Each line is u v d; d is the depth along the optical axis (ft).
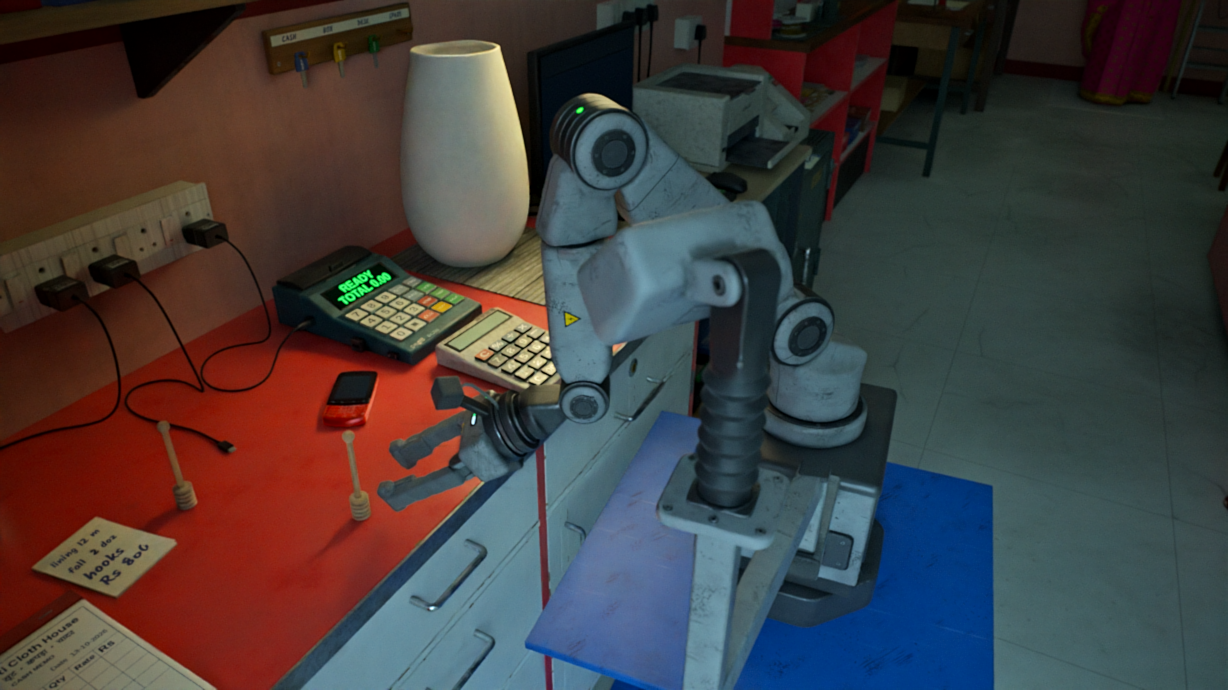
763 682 2.929
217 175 3.923
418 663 3.130
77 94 3.256
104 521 2.891
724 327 1.300
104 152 3.411
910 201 13.138
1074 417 8.036
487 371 3.663
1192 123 17.343
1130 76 18.090
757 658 3.018
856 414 2.980
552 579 4.082
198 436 3.342
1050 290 10.433
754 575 2.034
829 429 2.911
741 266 1.230
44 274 3.158
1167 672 5.484
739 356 1.294
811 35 9.221
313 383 3.685
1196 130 16.881
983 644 3.073
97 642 2.410
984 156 15.196
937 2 14.403
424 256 4.839
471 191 4.357
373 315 3.983
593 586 3.316
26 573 2.690
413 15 4.830
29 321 3.152
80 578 2.659
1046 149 15.613
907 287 10.479
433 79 4.166
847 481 2.799
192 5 2.725
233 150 3.967
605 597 3.267
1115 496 7.029
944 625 3.150
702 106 6.426
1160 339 9.370
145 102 3.515
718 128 6.445
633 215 2.323
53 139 3.217
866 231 12.056
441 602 2.952
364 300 4.084
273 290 4.043
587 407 2.566
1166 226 12.324
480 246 4.548
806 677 2.948
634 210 2.313
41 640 2.409
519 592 3.778
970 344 9.248
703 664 1.673
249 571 2.710
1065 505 6.930
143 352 3.802
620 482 3.872
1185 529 6.678
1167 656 5.596
